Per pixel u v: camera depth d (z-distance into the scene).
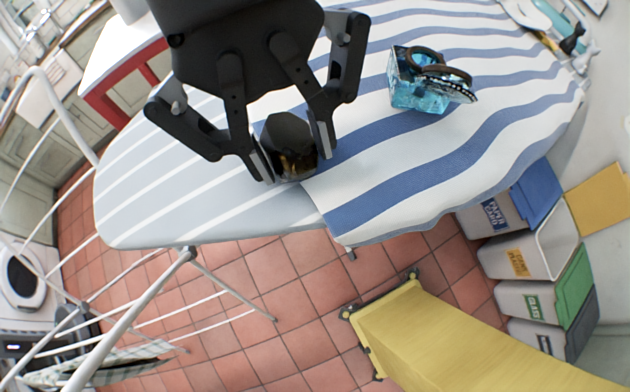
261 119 0.214
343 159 0.197
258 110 0.218
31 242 0.760
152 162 0.209
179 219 0.187
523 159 0.191
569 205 0.571
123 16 0.344
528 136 0.198
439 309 0.527
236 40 0.092
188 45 0.083
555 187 0.589
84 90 0.311
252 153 0.149
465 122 0.206
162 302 0.968
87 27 0.575
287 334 0.919
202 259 1.038
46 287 0.758
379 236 0.206
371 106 0.213
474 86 0.223
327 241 1.046
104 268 1.024
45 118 0.716
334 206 0.181
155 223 0.187
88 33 0.607
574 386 0.075
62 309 0.719
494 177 0.185
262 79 0.113
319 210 0.181
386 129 0.205
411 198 0.180
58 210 1.177
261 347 0.900
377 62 0.235
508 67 0.239
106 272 1.016
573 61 0.257
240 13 0.082
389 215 0.180
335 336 0.908
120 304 0.955
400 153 0.197
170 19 0.061
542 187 0.593
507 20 0.295
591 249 0.502
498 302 0.874
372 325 0.672
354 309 0.864
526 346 0.207
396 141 0.201
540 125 0.201
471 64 0.236
